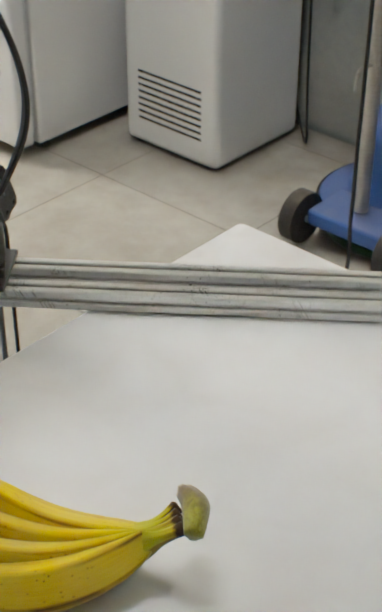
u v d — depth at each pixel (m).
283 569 0.832
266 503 0.887
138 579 0.824
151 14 2.789
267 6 2.770
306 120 2.930
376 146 2.500
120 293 1.087
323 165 2.933
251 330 1.074
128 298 1.087
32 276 1.131
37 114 2.902
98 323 1.082
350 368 1.027
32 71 2.839
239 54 2.760
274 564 0.836
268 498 0.891
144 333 1.069
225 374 1.019
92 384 1.006
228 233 1.218
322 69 2.986
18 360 1.034
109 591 0.814
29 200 2.777
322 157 2.969
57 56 2.874
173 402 0.986
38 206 2.753
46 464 0.922
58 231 2.658
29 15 2.757
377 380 1.013
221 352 1.045
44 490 0.897
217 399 0.990
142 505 0.884
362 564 0.836
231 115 2.830
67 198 2.786
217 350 1.048
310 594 0.813
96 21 2.929
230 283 1.121
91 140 3.043
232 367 1.027
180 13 2.723
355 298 1.084
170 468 0.919
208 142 2.844
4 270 1.094
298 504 0.886
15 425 0.961
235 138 2.880
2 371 1.021
